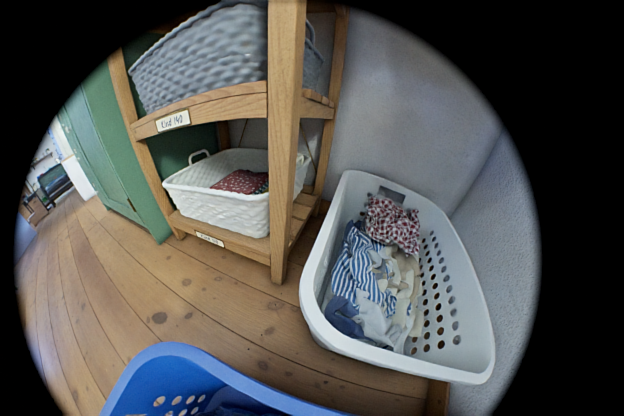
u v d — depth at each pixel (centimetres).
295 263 52.7
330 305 34.1
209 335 37.0
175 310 40.5
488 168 19.8
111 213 78.8
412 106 24.9
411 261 36.5
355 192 52.6
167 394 15.5
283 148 18.2
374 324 28.1
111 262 50.7
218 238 43.1
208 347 34.9
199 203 37.8
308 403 11.1
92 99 12.6
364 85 27.3
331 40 19.5
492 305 16.8
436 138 27.3
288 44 7.8
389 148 38.4
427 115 24.2
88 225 72.0
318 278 27.0
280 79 11.3
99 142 22.2
